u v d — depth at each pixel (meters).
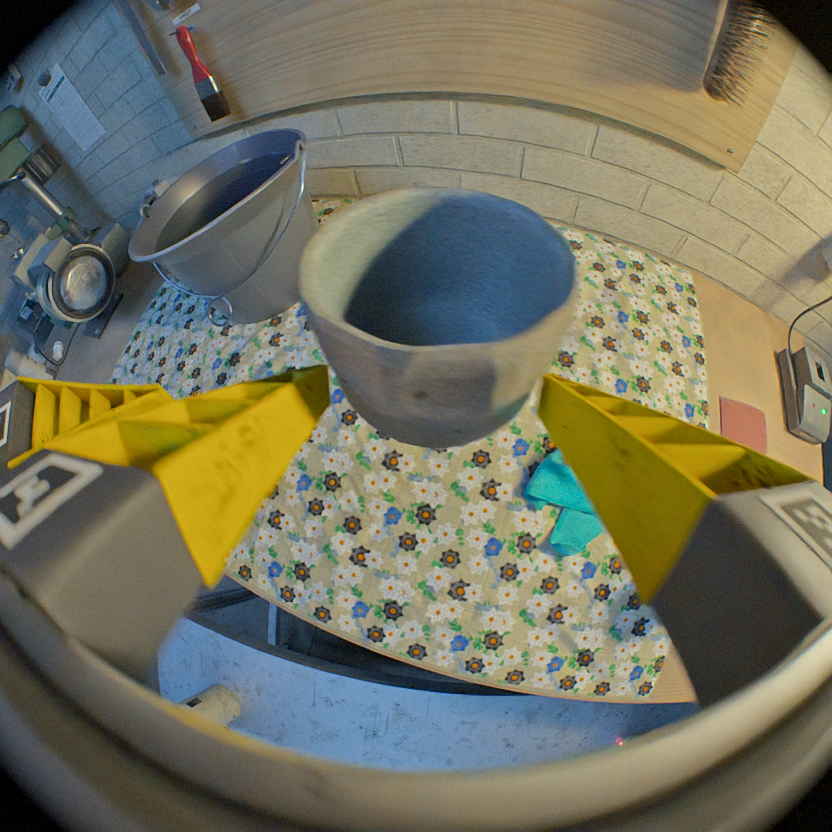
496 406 0.081
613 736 0.352
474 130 0.380
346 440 0.416
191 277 0.355
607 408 0.072
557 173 0.405
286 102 0.357
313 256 0.078
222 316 0.523
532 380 0.086
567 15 0.143
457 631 0.327
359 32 0.226
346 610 0.348
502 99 0.311
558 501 0.351
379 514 0.382
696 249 0.396
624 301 0.433
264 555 0.380
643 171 0.326
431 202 0.093
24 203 0.557
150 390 0.079
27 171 0.289
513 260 0.100
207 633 0.510
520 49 0.214
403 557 0.362
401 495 0.386
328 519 0.387
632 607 0.303
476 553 0.354
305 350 0.468
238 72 0.284
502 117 0.342
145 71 0.233
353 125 0.415
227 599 0.781
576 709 0.392
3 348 0.769
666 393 0.379
